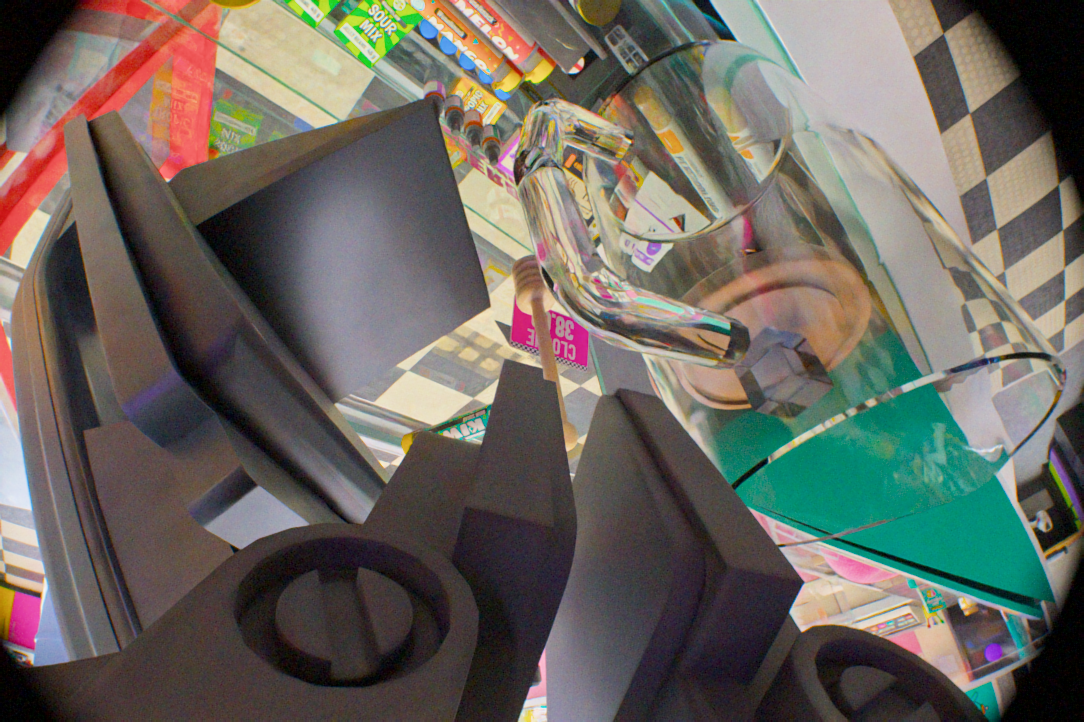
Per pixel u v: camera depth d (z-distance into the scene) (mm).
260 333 90
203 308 81
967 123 1226
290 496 81
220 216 167
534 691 3383
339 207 191
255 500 68
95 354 124
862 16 180
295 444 93
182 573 70
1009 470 671
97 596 68
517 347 273
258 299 194
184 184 187
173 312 82
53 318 118
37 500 85
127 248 93
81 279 150
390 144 187
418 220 215
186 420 71
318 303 211
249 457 74
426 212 215
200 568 70
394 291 230
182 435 71
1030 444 3339
